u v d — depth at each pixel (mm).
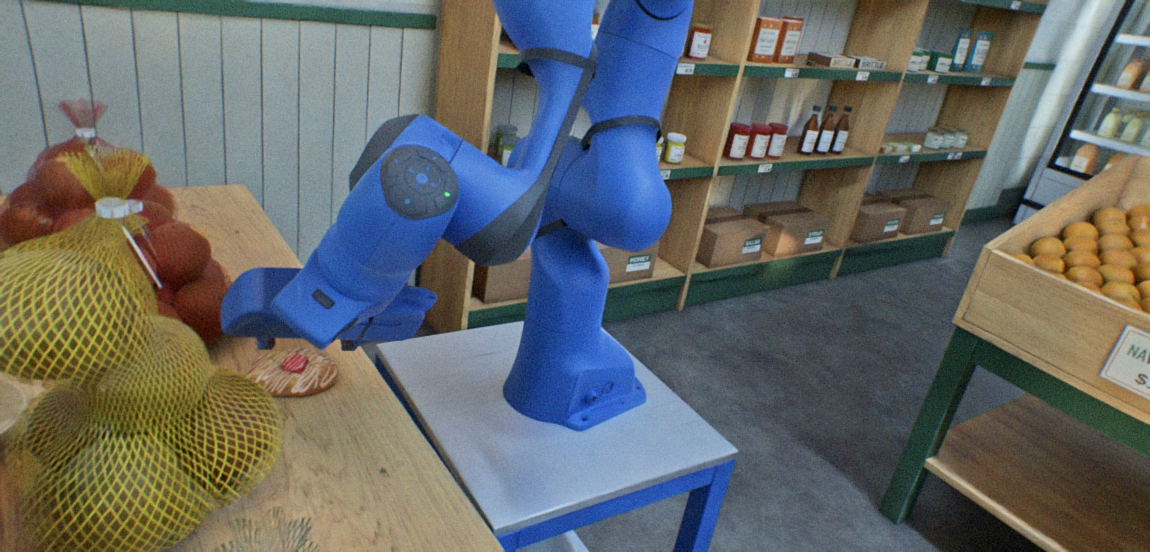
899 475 1996
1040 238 1803
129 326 582
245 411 687
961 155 3683
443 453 993
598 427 1088
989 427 2127
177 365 620
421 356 1180
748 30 2521
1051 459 2030
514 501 926
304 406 847
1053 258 1712
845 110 3127
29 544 634
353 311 701
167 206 1147
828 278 3524
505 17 763
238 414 669
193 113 1955
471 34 2091
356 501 730
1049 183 4614
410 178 633
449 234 739
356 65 2140
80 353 546
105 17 1762
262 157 2111
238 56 1957
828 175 3460
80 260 573
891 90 3164
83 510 572
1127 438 1567
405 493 750
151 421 609
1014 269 1669
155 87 1880
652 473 1016
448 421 1045
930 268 3878
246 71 1984
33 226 1014
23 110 1755
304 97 2097
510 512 908
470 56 2110
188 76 1911
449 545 700
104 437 653
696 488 1125
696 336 2800
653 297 2870
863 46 3245
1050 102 4681
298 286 688
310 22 2021
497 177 735
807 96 3326
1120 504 1900
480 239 732
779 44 2756
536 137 759
